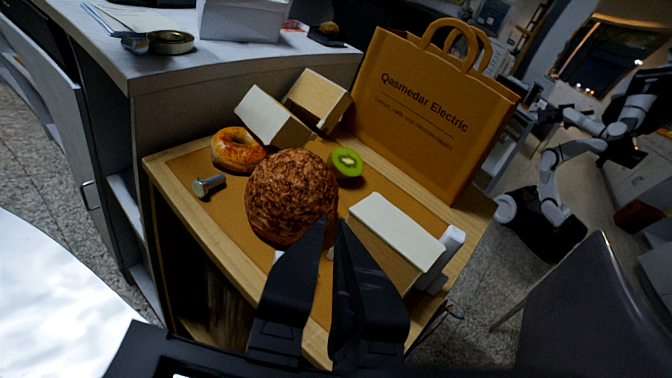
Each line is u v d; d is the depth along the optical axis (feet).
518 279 5.698
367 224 1.107
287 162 1.191
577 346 2.316
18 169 3.938
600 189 12.615
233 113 1.805
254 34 1.818
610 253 2.735
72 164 3.109
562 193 10.142
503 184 8.654
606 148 5.275
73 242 3.409
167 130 1.487
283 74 1.918
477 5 26.999
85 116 1.934
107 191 2.415
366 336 0.393
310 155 1.243
